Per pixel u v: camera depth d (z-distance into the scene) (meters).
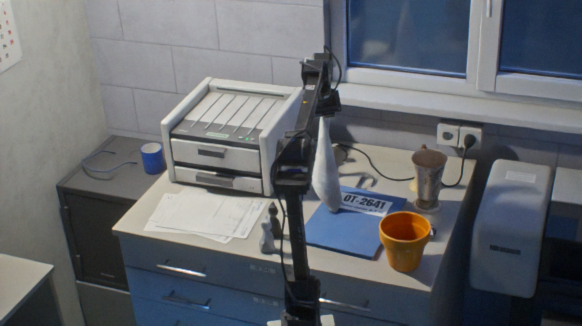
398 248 2.174
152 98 3.127
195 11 2.857
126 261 2.574
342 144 2.863
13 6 2.649
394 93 2.756
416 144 2.809
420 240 2.165
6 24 2.627
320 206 2.521
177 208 2.572
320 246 2.353
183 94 3.063
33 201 2.902
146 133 3.230
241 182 2.598
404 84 2.770
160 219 2.524
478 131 2.639
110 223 2.967
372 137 2.859
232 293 2.473
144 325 2.712
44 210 2.971
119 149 3.170
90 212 2.976
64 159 3.043
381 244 2.362
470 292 3.052
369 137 2.864
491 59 2.588
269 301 2.430
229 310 2.517
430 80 2.727
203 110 2.722
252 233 2.441
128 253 2.551
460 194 2.565
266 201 2.581
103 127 3.263
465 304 3.090
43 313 2.618
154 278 2.567
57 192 2.983
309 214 2.512
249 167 2.558
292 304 2.019
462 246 2.757
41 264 2.522
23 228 2.869
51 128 2.940
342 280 2.264
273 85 2.791
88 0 2.999
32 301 2.607
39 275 2.475
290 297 2.027
